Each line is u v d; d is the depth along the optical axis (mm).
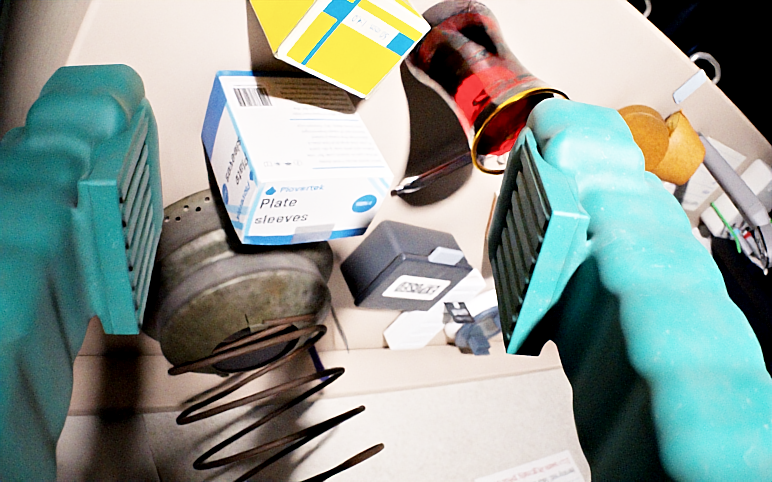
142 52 288
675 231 121
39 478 78
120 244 112
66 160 113
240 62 321
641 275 107
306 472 543
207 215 377
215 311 370
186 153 355
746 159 736
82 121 115
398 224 501
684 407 81
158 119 326
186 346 384
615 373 99
